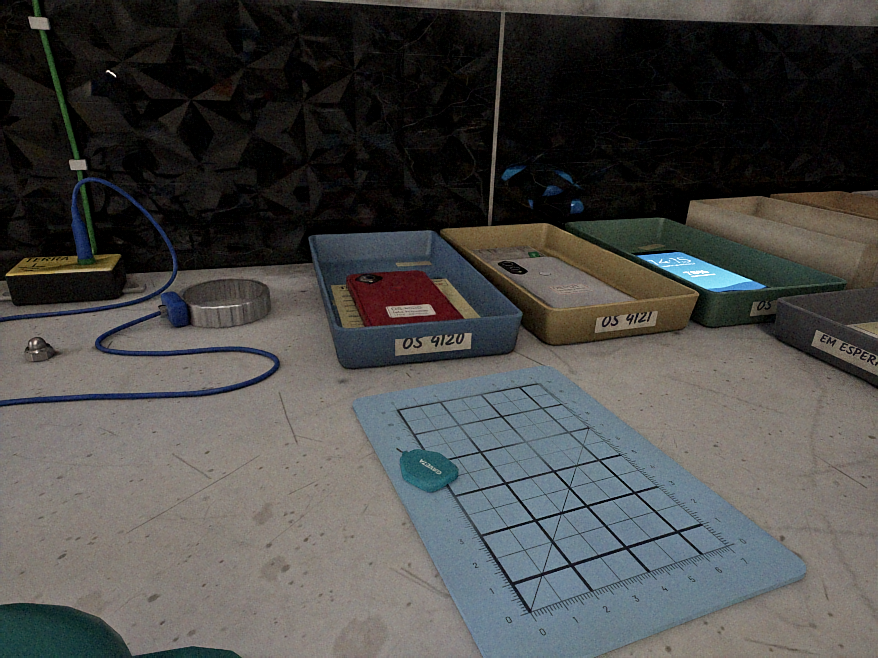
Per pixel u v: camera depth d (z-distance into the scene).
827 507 0.262
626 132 0.624
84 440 0.294
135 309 0.453
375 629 0.198
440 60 0.542
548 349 0.405
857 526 0.252
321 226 0.568
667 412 0.332
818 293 0.434
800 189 0.722
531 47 0.561
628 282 0.501
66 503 0.252
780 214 0.650
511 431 0.305
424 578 0.218
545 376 0.362
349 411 0.324
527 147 0.598
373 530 0.240
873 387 0.366
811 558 0.234
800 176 0.713
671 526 0.244
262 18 0.489
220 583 0.215
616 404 0.338
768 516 0.255
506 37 0.552
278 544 0.232
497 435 0.301
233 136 0.516
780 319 0.420
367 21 0.512
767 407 0.340
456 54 0.544
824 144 0.706
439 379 0.361
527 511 0.249
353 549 0.231
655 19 0.589
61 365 0.367
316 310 0.461
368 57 0.523
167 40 0.476
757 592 0.216
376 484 0.267
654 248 0.639
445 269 0.540
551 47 0.568
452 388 0.345
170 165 0.509
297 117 0.525
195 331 0.418
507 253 0.595
